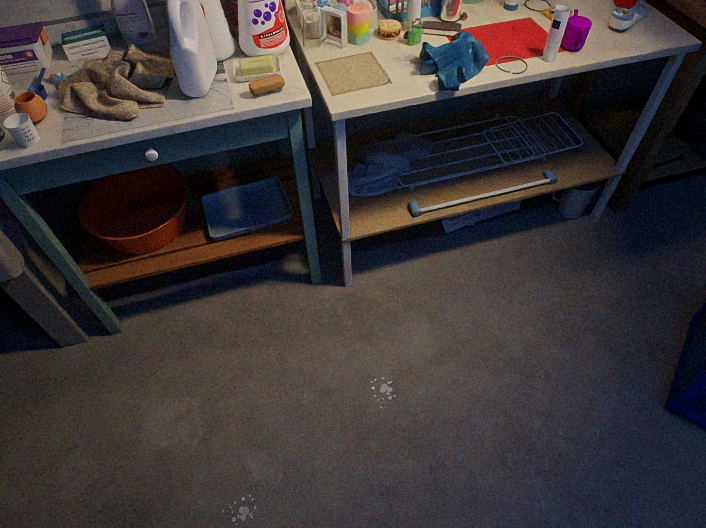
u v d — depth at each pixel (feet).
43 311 5.553
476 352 5.983
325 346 6.084
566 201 7.059
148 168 6.090
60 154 4.053
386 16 5.296
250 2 4.320
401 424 5.477
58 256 5.006
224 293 6.596
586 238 7.012
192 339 6.187
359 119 6.915
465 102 7.219
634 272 6.634
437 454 5.270
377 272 6.743
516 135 6.894
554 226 7.162
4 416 5.627
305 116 6.409
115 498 5.071
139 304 6.523
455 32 5.027
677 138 7.387
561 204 7.195
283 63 4.675
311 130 6.605
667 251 6.836
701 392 4.950
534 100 7.377
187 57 4.031
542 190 6.233
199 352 6.075
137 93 4.213
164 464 5.272
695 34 5.372
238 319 6.348
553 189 6.245
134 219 6.089
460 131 6.973
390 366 5.902
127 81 4.193
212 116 4.206
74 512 4.994
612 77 7.661
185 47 3.974
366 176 6.269
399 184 6.358
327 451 5.319
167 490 5.111
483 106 7.375
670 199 7.433
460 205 6.110
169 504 5.027
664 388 5.638
